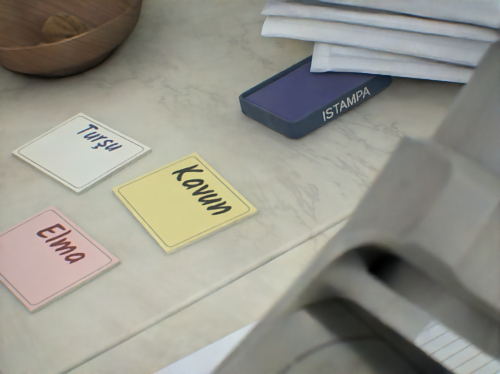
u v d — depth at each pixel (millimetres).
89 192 751
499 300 227
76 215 732
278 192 713
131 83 862
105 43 860
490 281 227
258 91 794
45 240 711
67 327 642
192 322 627
